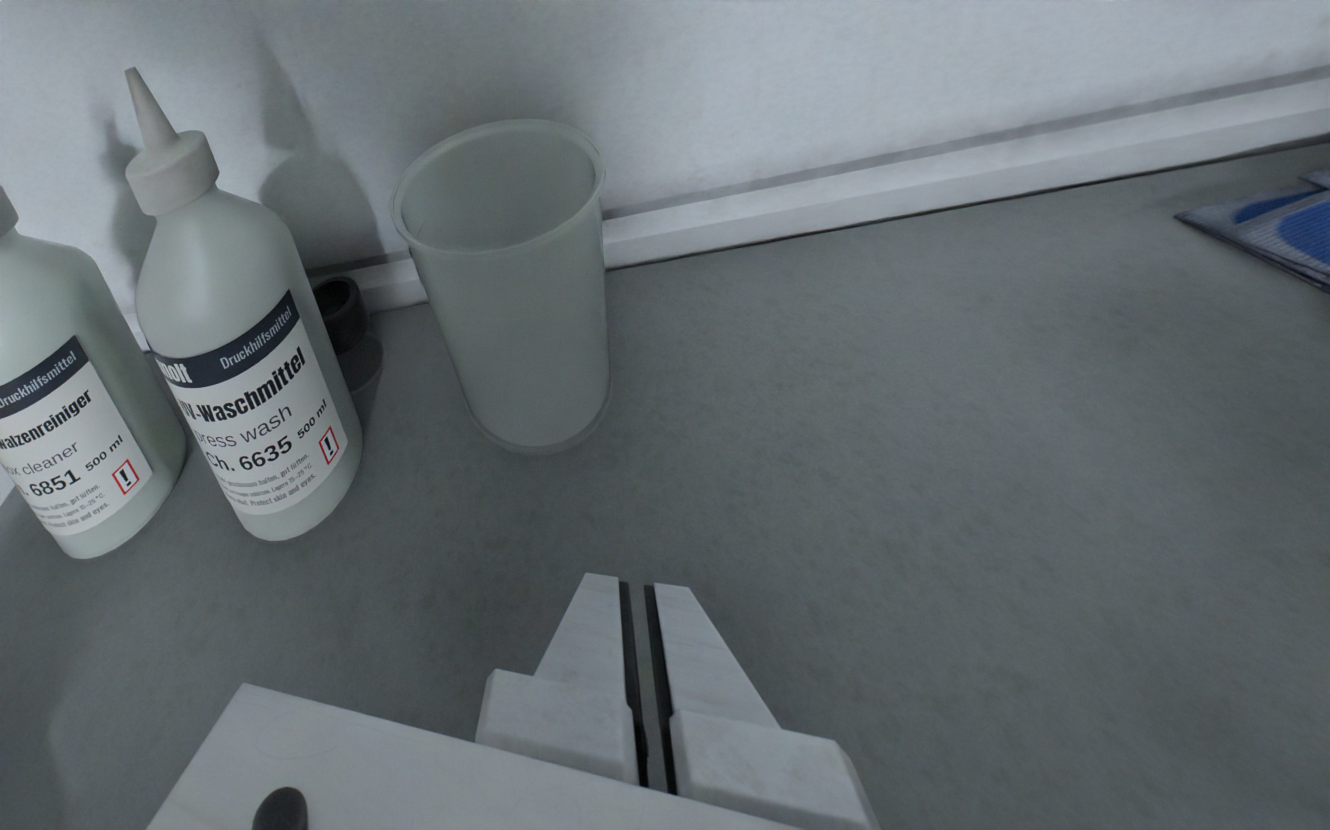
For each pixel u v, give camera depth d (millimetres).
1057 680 154
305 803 59
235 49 313
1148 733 143
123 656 232
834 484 209
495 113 311
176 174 211
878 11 271
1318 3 251
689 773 65
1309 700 140
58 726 217
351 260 359
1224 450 184
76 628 247
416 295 364
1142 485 183
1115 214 268
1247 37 259
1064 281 248
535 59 298
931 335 245
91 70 327
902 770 149
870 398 231
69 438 252
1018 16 266
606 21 286
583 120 308
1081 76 273
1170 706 145
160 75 324
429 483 256
